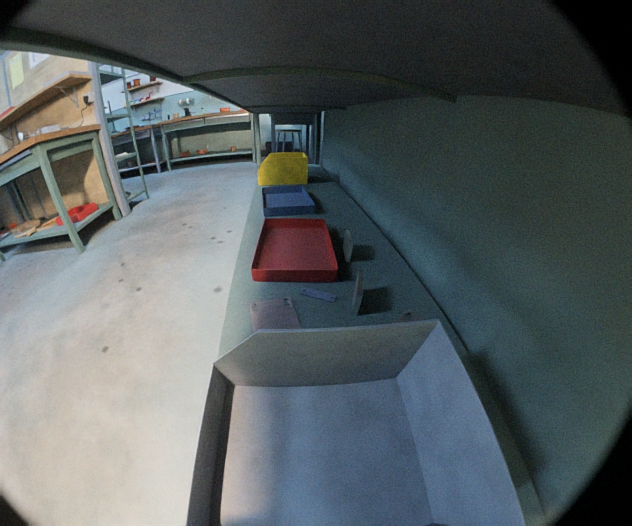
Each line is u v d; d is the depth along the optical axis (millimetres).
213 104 3134
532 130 229
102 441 353
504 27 65
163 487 303
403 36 145
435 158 555
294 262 730
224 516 191
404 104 646
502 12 51
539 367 241
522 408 253
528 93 157
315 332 275
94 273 958
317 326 519
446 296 563
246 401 362
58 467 245
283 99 831
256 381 372
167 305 799
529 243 287
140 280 921
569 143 163
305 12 124
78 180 1348
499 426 259
